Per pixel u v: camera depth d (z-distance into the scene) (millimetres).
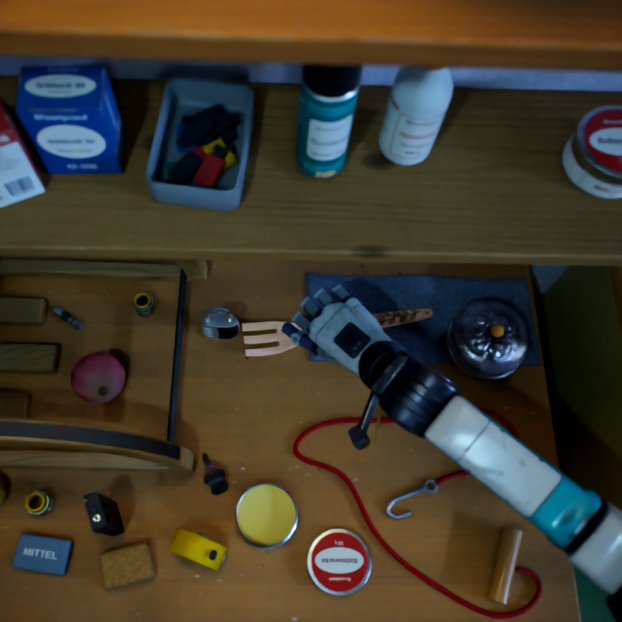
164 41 376
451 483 971
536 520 690
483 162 708
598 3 391
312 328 866
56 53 384
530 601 914
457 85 742
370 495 960
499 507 961
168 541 927
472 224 680
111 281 1065
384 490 964
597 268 1066
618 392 998
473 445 715
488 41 378
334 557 916
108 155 655
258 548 928
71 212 667
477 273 1096
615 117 683
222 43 377
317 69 550
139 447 819
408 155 682
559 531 680
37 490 945
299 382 1017
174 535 930
